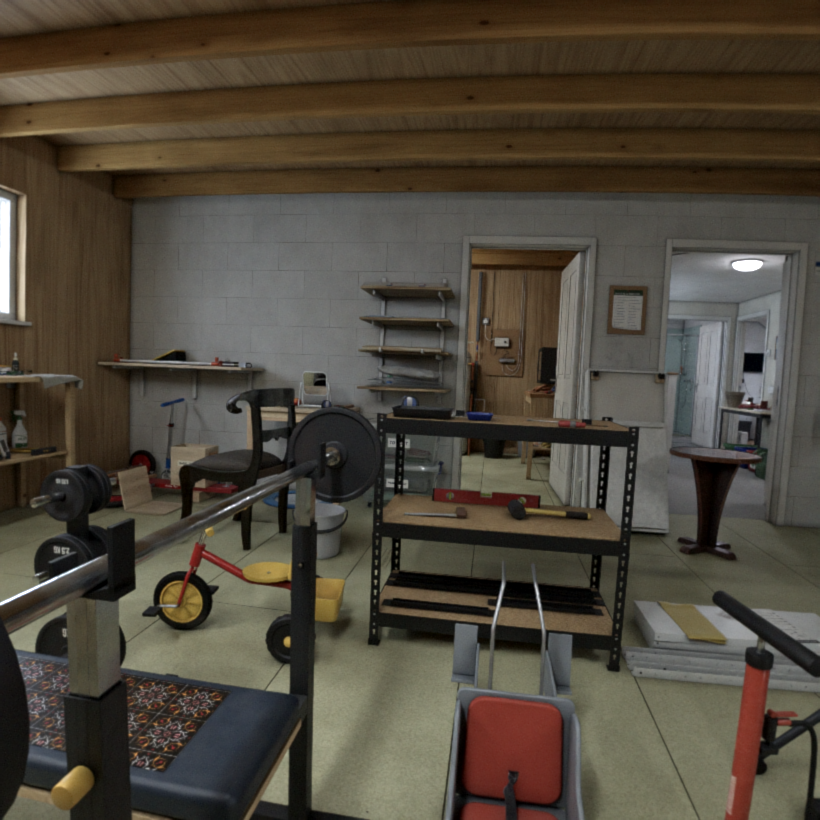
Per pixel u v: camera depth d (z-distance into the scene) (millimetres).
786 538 3590
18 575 2440
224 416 4538
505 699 1260
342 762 1373
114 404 4471
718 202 3843
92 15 2241
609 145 3148
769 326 7108
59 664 977
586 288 4070
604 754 1436
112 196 4286
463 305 4160
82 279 4028
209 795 698
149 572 2572
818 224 3748
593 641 1872
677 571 2894
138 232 4544
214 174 4153
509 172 3820
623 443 1811
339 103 2776
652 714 1620
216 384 4529
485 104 2666
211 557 2003
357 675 1785
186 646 1911
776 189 3559
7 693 280
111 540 475
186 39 2259
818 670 740
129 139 3565
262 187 4102
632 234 3950
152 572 2575
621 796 1284
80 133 3475
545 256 6332
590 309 4020
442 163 3828
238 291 4443
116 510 3609
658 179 3671
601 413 3890
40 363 3686
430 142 3304
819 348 3806
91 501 1436
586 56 2436
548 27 2036
